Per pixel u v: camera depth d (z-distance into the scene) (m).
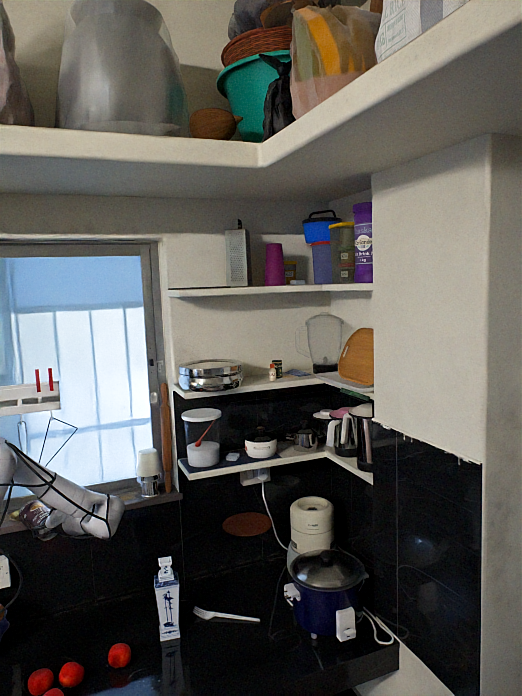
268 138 1.304
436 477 1.300
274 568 1.930
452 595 1.280
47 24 1.533
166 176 1.383
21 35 1.511
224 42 1.737
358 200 1.759
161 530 1.824
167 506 1.823
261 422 1.930
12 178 1.341
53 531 1.427
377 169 1.391
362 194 1.734
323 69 1.060
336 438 1.787
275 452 1.826
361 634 1.555
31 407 1.648
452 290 1.199
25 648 1.547
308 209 1.918
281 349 1.934
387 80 0.826
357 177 1.491
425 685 1.417
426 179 1.251
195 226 1.763
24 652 1.530
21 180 1.369
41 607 1.694
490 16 0.632
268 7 1.260
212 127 1.321
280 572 1.902
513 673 1.265
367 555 1.885
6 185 1.426
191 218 1.755
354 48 1.019
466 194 1.136
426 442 1.324
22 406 1.637
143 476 1.788
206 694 1.349
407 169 1.313
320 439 1.940
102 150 1.179
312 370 1.957
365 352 1.726
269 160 1.280
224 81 1.544
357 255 1.573
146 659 1.483
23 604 1.672
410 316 1.348
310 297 1.958
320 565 1.559
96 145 1.173
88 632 1.608
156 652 1.510
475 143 1.101
